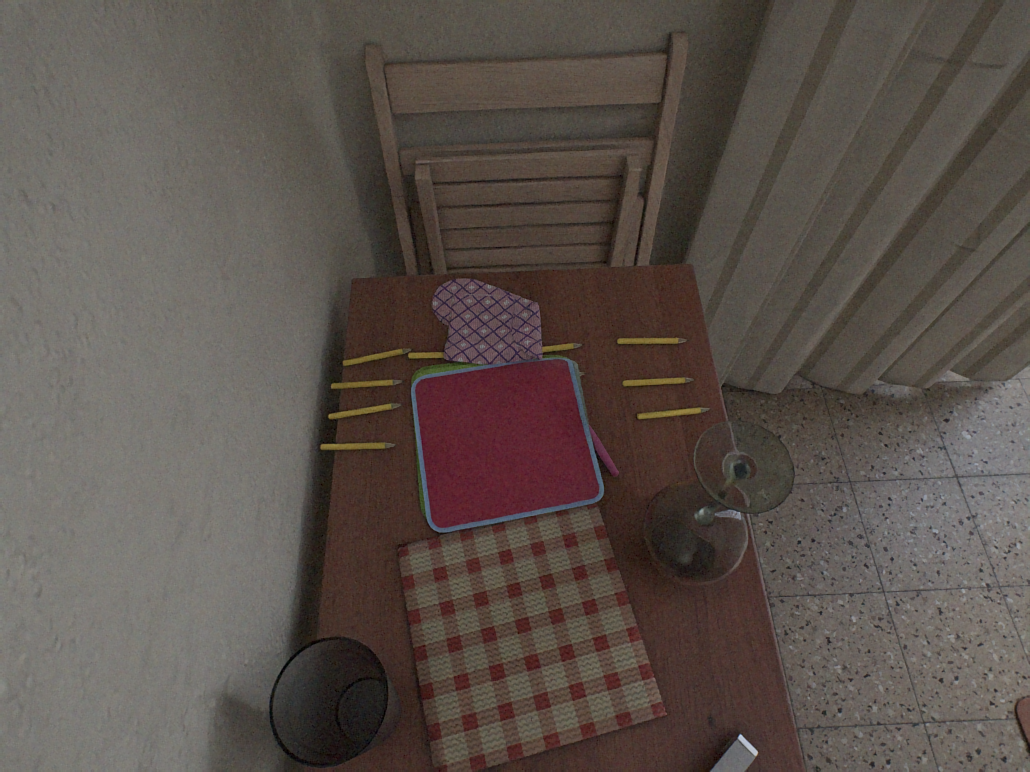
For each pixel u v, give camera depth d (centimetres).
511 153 103.6
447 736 61.3
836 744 128.8
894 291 130.3
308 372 77.8
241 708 55.1
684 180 115.8
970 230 113.0
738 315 131.3
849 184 105.4
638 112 103.1
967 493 152.9
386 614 67.1
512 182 105.3
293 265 73.9
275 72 70.6
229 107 58.1
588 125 104.9
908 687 133.4
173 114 47.9
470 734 61.3
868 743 128.8
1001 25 80.4
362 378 80.7
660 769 60.1
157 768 42.1
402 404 78.4
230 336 56.2
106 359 38.6
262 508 61.7
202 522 49.7
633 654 64.4
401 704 63.1
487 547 69.8
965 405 163.9
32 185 33.1
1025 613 139.9
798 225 108.0
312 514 76.9
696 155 111.0
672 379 79.0
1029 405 163.5
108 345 38.9
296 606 70.0
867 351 147.7
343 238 97.8
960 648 136.8
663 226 125.7
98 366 37.9
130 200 41.9
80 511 35.7
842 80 85.2
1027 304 140.4
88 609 36.0
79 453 35.8
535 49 93.3
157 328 44.4
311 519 76.5
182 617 46.1
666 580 68.3
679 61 91.9
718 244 114.7
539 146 102.9
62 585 34.1
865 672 134.9
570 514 71.4
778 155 96.8
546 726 61.5
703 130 106.6
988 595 141.8
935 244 117.8
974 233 113.2
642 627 66.1
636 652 64.5
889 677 134.4
